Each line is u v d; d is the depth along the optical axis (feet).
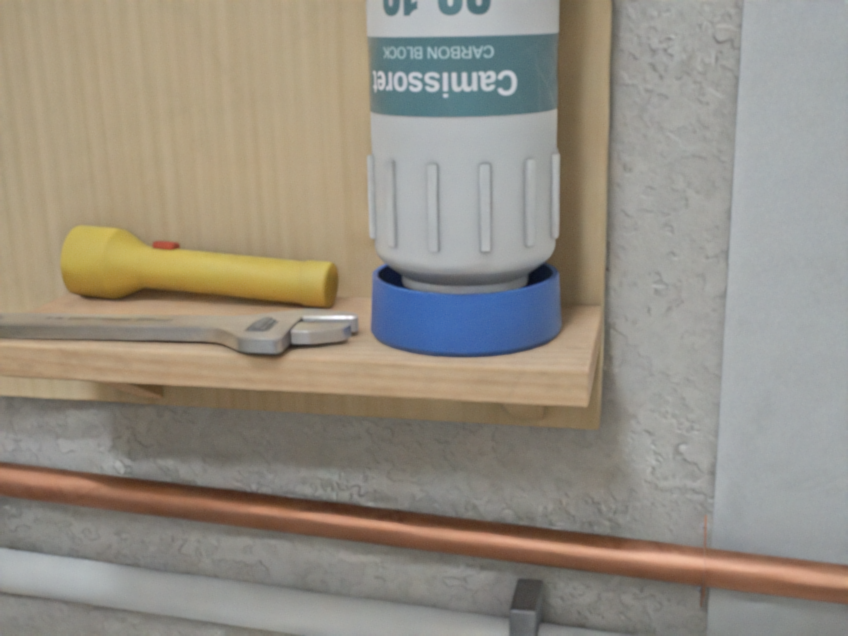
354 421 2.176
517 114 1.587
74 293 2.045
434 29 1.542
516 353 1.677
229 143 2.007
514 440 2.116
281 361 1.688
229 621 2.228
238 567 2.326
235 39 1.952
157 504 2.199
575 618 2.192
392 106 1.610
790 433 1.989
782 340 1.946
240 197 2.031
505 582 2.203
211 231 2.062
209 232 2.063
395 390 1.661
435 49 1.549
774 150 1.862
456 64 1.548
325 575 2.287
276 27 1.931
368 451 2.188
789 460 2.003
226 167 2.021
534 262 1.677
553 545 2.048
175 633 2.407
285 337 1.693
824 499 2.009
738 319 1.953
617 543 2.036
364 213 1.990
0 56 2.055
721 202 1.913
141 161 2.053
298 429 2.207
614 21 1.869
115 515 2.356
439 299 1.642
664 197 1.931
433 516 2.115
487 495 2.159
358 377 1.668
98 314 1.836
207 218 2.057
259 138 1.993
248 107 1.981
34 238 2.144
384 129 1.639
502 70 1.559
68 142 2.074
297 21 1.920
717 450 2.028
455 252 1.624
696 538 2.092
